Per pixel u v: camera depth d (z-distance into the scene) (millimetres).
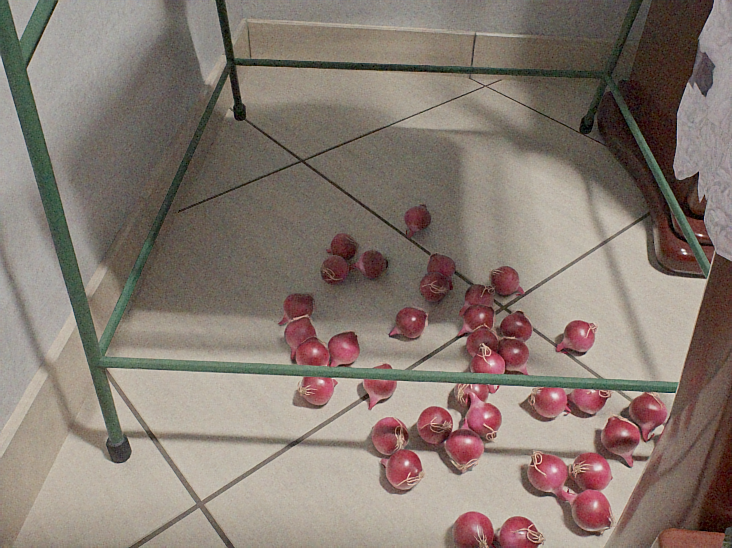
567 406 731
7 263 588
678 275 900
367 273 865
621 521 239
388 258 915
